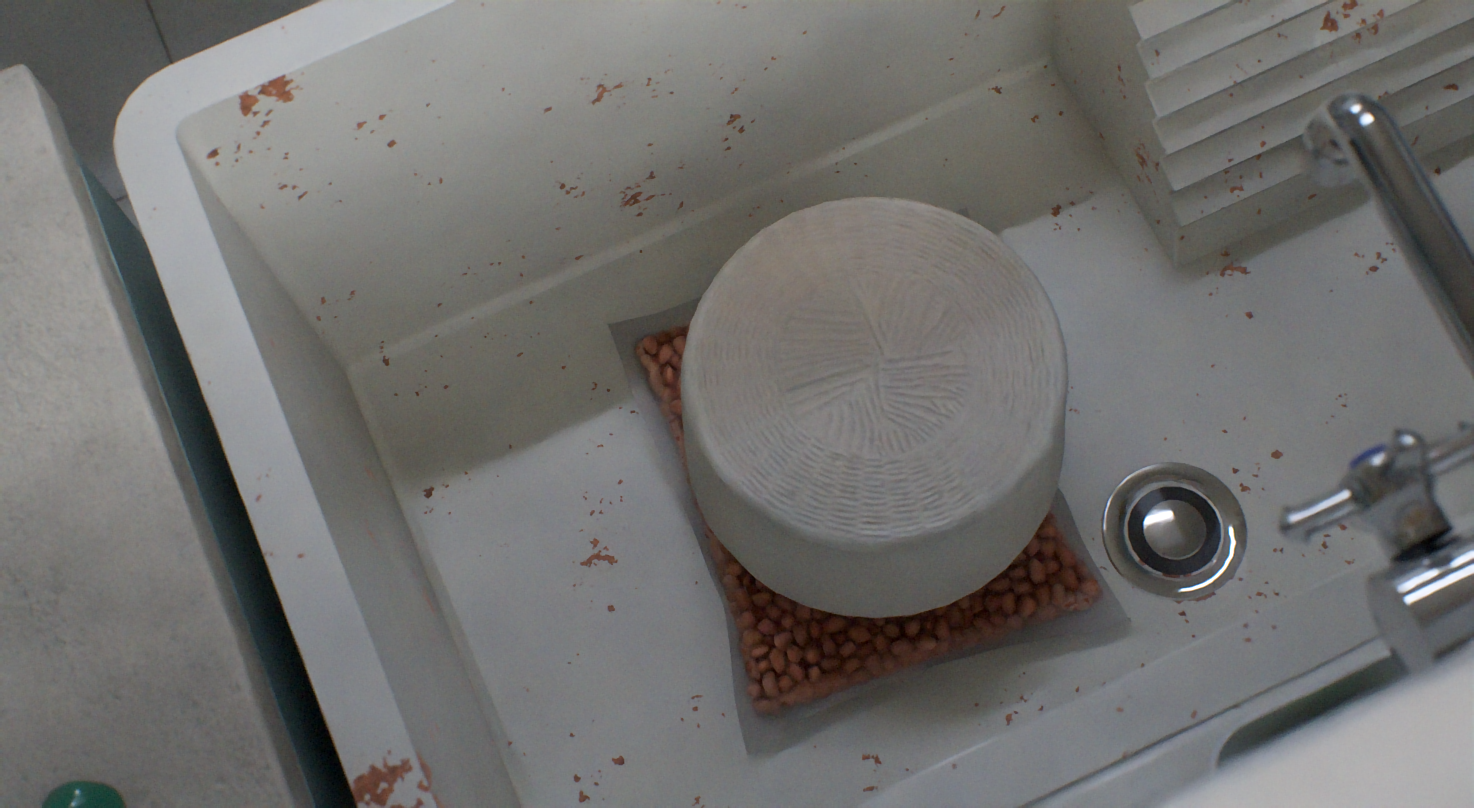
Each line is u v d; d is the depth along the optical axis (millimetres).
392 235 1133
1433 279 689
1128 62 1151
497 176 1128
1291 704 805
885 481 1038
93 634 852
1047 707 1136
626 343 1234
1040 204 1249
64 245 920
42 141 940
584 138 1132
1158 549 1162
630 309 1242
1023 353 1061
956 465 1039
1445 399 1186
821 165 1268
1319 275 1219
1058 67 1277
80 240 920
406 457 1217
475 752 1038
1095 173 1254
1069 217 1244
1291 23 1150
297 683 946
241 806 821
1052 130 1267
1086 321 1219
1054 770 824
